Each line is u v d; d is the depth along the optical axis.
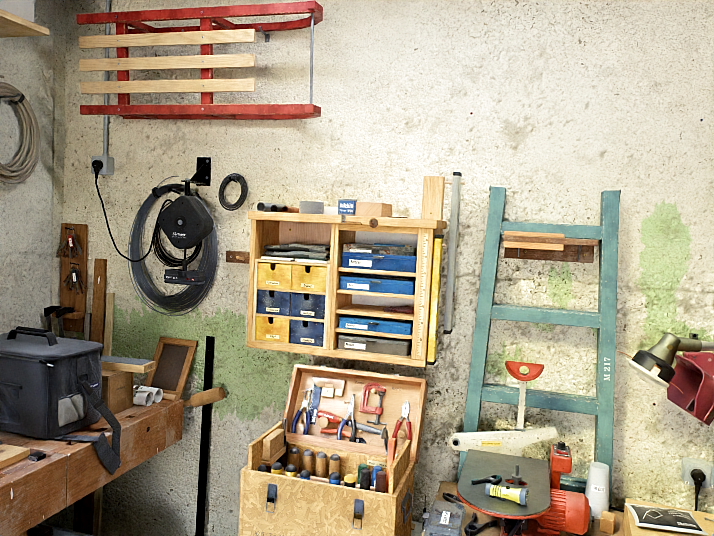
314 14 1.869
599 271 1.846
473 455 1.770
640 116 1.822
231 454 2.273
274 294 1.970
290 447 1.842
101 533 2.458
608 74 1.842
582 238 1.810
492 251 1.879
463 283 1.998
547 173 1.907
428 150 2.004
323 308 1.925
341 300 1.975
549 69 1.887
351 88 2.066
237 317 2.235
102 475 1.795
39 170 2.291
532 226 1.847
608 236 1.784
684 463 1.809
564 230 1.822
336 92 2.079
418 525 2.005
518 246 1.839
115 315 2.381
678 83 1.790
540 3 1.884
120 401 2.015
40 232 2.315
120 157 2.334
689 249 1.804
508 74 1.923
